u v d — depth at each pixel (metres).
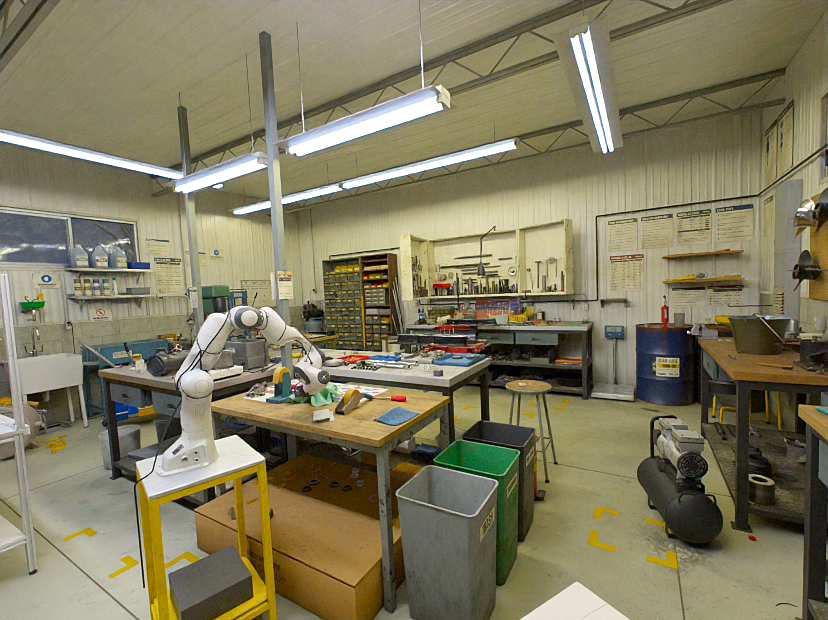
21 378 3.935
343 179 6.140
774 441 2.883
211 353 1.542
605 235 4.968
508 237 5.600
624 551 1.977
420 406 2.016
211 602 1.489
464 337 3.166
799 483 2.290
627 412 4.074
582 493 2.542
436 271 6.239
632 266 4.833
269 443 3.177
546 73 3.341
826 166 2.753
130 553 2.144
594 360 5.159
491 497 1.585
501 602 1.693
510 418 2.858
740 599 1.651
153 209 5.564
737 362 2.264
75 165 4.794
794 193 3.131
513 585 1.787
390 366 2.578
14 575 2.010
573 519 2.266
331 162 5.328
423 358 2.873
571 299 5.252
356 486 2.320
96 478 3.098
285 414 1.987
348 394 1.993
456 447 2.128
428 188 6.268
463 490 1.755
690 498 1.943
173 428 3.617
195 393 1.452
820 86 2.792
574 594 1.382
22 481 1.979
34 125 3.853
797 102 3.192
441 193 6.152
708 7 2.202
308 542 1.813
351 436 1.659
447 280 6.175
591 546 2.027
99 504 2.689
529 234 5.350
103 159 3.815
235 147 4.647
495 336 5.140
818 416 1.355
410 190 6.443
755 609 1.598
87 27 2.535
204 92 3.391
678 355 4.162
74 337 4.774
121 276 5.216
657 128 3.966
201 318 3.759
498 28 2.728
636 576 1.806
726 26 2.817
